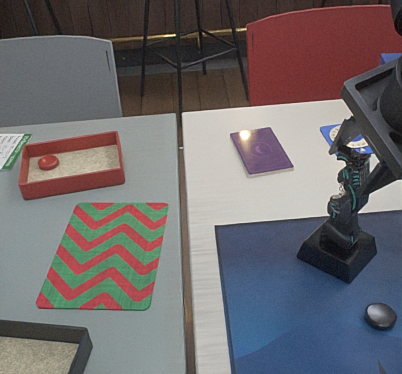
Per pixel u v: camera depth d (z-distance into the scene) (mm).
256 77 1161
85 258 650
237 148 819
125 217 708
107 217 711
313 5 2726
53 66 1125
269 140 831
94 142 841
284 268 617
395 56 832
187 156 821
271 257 632
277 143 823
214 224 689
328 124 870
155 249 655
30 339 554
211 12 2718
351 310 562
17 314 589
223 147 834
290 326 551
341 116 888
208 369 518
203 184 760
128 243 667
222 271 619
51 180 743
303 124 875
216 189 749
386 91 442
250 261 629
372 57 1168
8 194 771
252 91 1171
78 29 2733
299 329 547
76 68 1123
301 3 2716
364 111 458
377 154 474
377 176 502
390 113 441
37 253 666
